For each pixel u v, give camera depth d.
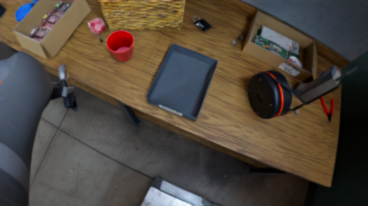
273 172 1.137
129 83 0.749
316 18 0.766
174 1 0.682
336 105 0.844
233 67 0.831
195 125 0.725
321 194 1.320
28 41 0.655
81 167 1.363
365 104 1.087
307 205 1.408
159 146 1.504
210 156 1.525
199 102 0.754
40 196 1.225
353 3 0.601
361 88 0.991
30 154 0.207
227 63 0.834
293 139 0.753
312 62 0.807
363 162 1.045
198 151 1.527
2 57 1.566
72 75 0.730
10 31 0.764
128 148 1.467
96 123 1.497
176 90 0.760
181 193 1.266
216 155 1.533
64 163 1.351
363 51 0.763
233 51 0.861
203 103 0.758
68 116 1.482
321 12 0.725
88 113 1.515
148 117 1.349
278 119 0.775
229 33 0.895
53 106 1.489
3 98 0.185
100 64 0.761
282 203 1.448
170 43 0.834
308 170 0.714
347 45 0.792
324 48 0.882
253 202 1.431
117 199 1.323
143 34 0.834
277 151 0.728
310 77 0.876
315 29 0.821
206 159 1.513
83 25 0.818
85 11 0.800
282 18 0.864
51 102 1.498
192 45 0.844
